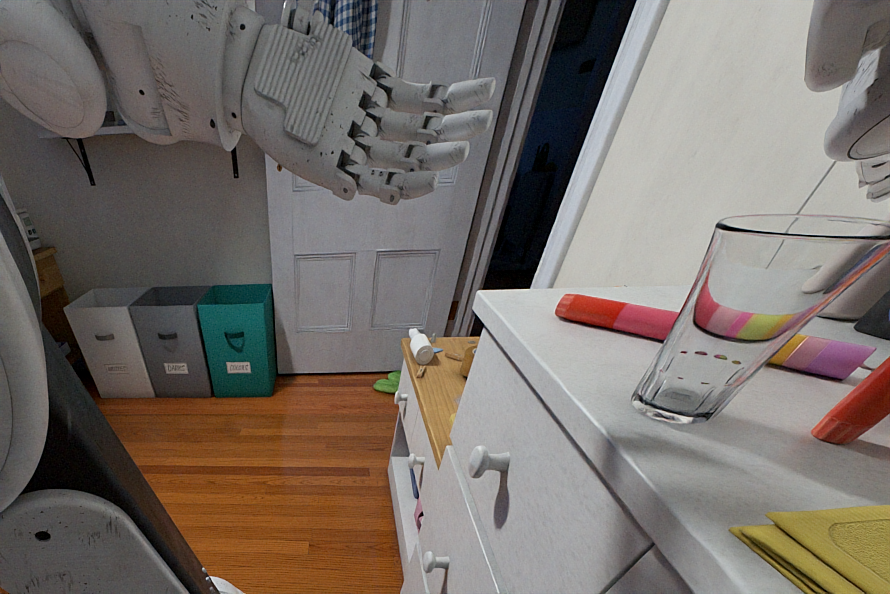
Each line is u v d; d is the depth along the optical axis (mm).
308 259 1882
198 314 1884
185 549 346
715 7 661
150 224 1902
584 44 3265
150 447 1823
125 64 265
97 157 1736
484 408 499
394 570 1251
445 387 994
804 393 286
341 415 1958
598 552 284
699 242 673
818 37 162
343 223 1769
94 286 2125
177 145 1688
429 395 967
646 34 784
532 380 357
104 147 1710
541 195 3611
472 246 1845
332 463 1674
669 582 225
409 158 270
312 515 1449
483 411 502
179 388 2128
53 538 205
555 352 355
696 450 243
